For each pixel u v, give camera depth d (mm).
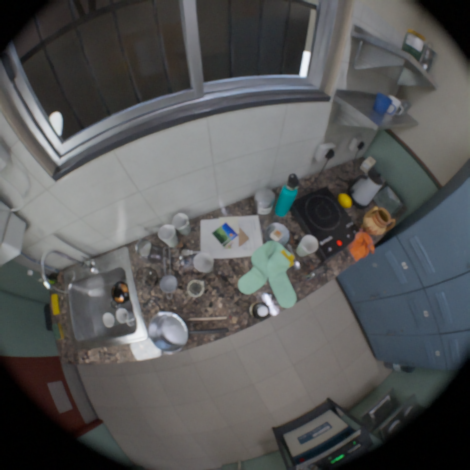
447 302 344
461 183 285
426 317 472
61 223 480
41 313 813
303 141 736
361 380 843
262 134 611
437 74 291
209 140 542
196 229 852
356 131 834
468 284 231
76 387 640
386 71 471
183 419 746
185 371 1057
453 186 365
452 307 301
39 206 367
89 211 524
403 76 486
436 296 426
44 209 389
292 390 926
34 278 612
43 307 880
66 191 406
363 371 899
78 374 803
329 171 1064
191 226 861
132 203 609
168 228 766
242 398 913
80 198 460
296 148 760
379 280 894
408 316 620
